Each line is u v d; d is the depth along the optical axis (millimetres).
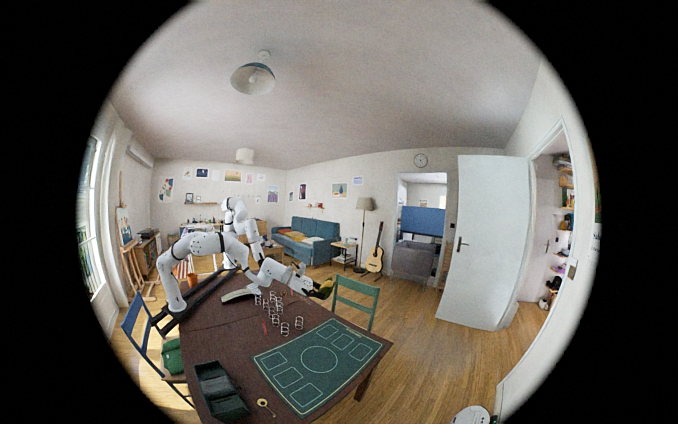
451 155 2150
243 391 240
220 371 256
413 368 869
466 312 1269
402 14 313
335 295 1160
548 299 678
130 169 959
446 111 1245
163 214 2478
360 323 1610
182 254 497
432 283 2542
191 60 415
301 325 657
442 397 467
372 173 3230
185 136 1665
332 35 569
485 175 1185
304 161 4186
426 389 603
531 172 767
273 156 3629
